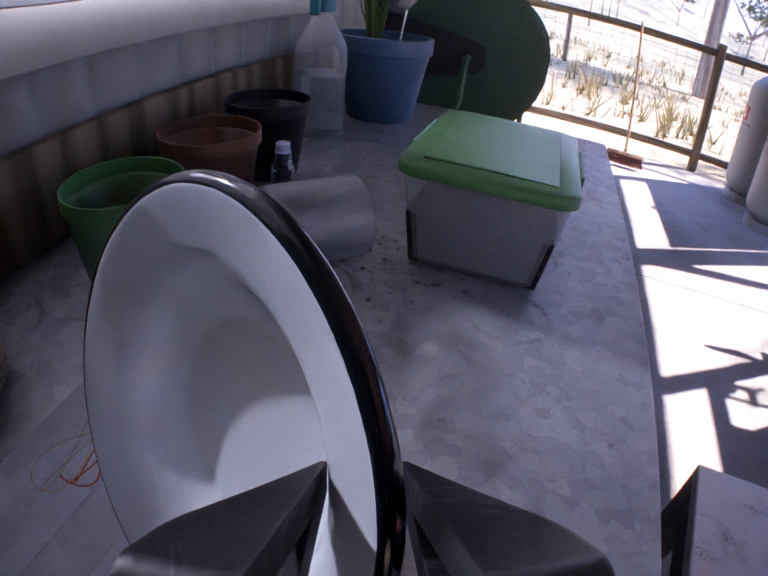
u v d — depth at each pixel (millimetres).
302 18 836
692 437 1422
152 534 71
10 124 368
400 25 1142
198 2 552
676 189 3470
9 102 358
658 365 1724
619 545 230
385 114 800
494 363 350
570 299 426
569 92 6369
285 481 112
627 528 239
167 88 566
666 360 1751
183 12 534
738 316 2055
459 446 287
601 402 323
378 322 378
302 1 792
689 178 3789
